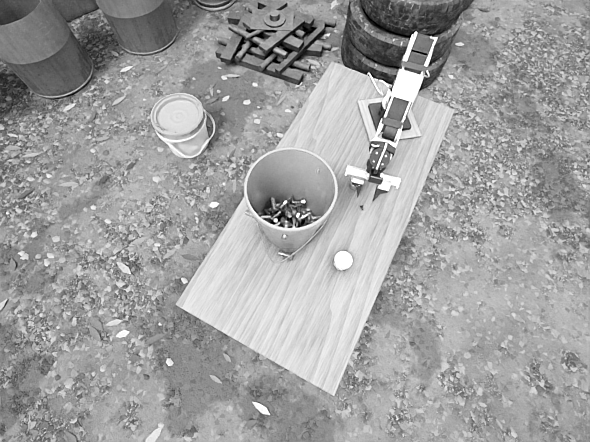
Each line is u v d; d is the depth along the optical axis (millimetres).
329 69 1460
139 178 2054
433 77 2246
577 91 2330
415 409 1586
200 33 2530
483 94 2318
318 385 989
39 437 1538
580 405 1597
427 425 1561
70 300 1773
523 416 1577
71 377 1632
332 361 1014
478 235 1922
